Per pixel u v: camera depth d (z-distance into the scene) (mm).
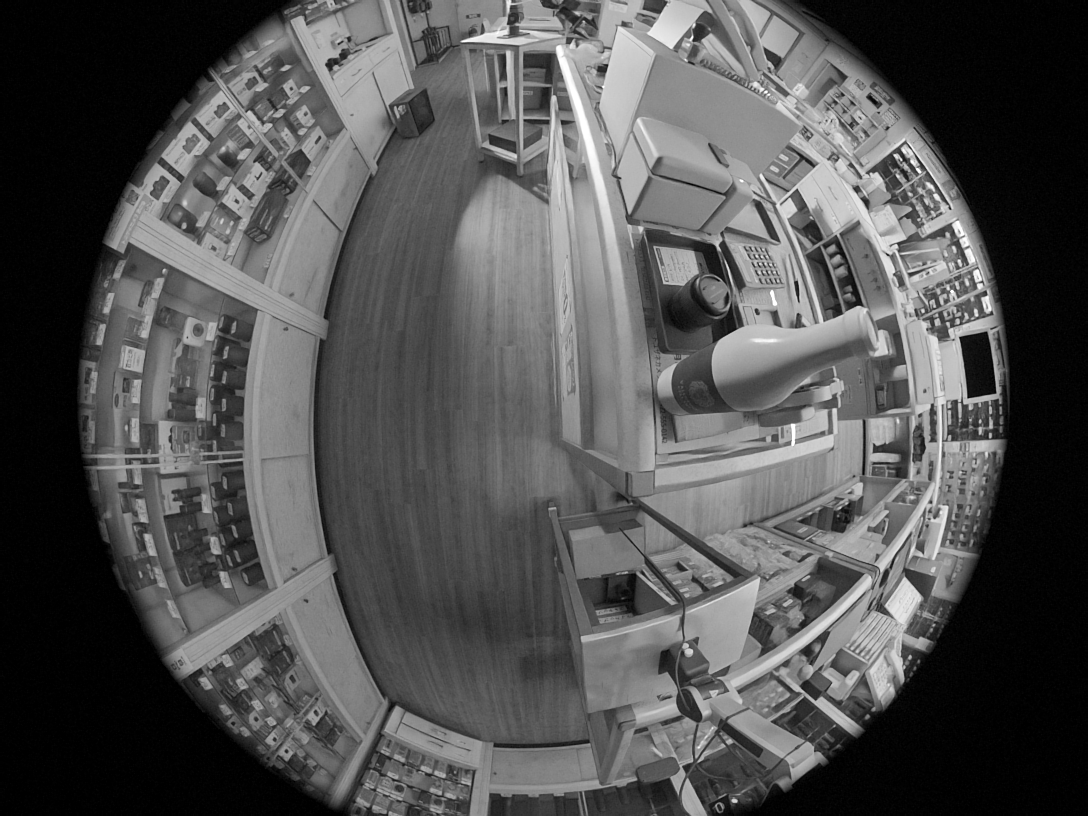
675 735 809
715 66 166
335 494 1154
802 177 1431
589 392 674
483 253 1347
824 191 724
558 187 963
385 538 1147
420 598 1115
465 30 1539
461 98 1571
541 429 1257
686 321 337
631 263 380
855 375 827
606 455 536
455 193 1394
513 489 1219
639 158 301
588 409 669
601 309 706
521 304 1322
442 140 1467
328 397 1213
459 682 1036
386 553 1137
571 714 1023
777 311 366
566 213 769
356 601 1074
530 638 1117
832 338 108
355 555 1118
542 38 533
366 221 1348
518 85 744
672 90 224
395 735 625
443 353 1274
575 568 885
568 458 1248
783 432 375
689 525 1235
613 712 331
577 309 698
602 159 410
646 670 334
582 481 1239
